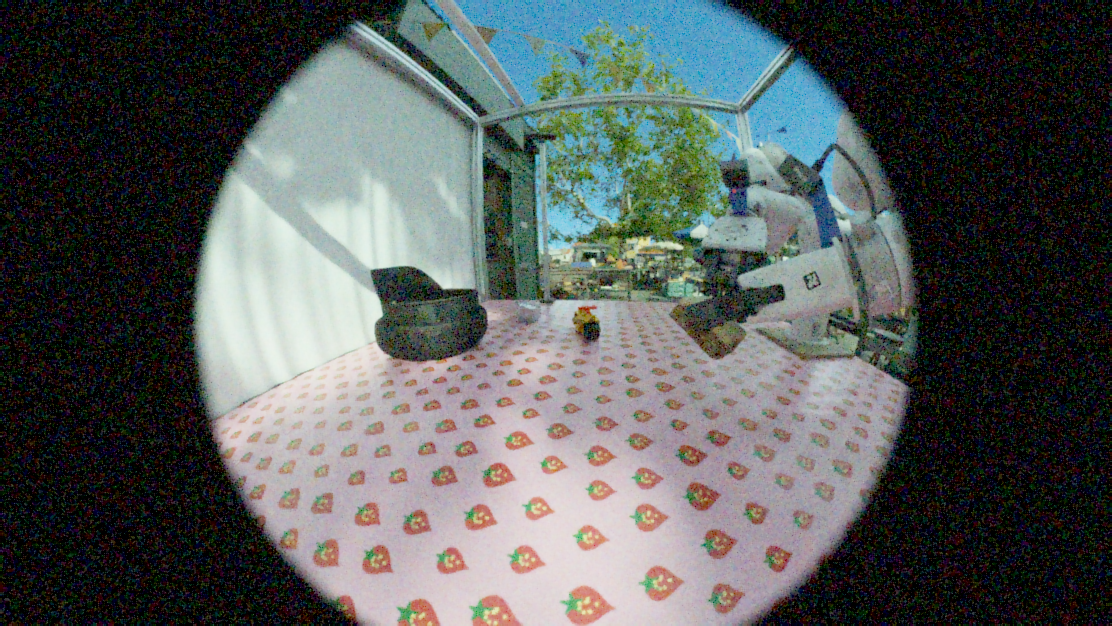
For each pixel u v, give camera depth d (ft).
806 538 0.201
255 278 0.679
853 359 0.849
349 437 0.610
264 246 0.707
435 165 2.194
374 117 1.235
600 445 0.668
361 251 1.504
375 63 0.955
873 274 0.218
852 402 0.525
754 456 0.500
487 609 0.214
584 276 18.302
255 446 0.379
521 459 0.621
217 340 0.440
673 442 0.640
